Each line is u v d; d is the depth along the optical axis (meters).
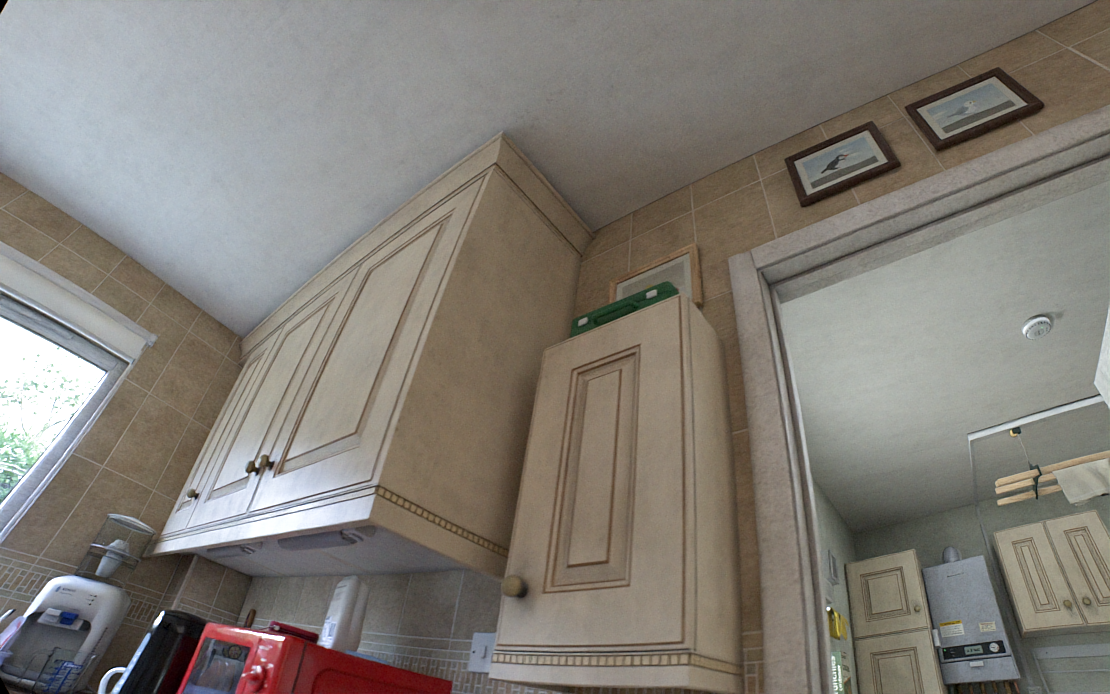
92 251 1.790
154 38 1.200
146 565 1.638
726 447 0.903
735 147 1.416
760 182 1.331
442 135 1.456
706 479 0.787
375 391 1.022
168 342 1.985
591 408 0.947
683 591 0.640
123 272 1.881
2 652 1.019
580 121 1.399
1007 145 0.906
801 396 2.289
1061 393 2.124
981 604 2.535
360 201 1.656
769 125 1.351
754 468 0.865
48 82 1.307
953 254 1.599
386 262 1.492
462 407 1.017
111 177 1.589
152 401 1.856
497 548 0.962
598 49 1.235
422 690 0.845
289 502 0.981
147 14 1.149
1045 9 0.991
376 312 1.281
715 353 1.017
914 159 1.047
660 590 0.658
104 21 1.164
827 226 1.077
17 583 1.332
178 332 2.038
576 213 1.645
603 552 0.749
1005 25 1.032
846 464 2.748
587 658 0.657
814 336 1.982
